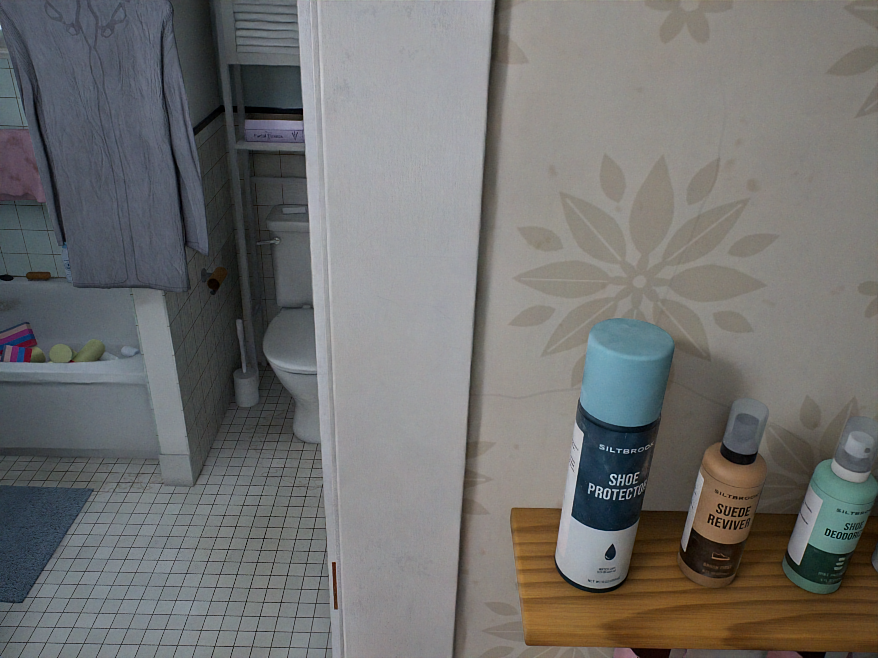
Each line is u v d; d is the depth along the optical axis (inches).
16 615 84.29
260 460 109.88
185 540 95.29
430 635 28.73
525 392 23.97
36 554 92.08
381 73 18.73
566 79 19.31
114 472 106.42
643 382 19.29
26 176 113.99
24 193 114.81
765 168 20.46
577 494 21.72
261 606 86.55
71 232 83.39
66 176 80.24
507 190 20.74
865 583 23.65
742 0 18.42
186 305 98.76
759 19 18.63
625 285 22.16
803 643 21.90
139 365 102.43
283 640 82.57
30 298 124.90
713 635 21.75
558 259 21.74
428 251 21.06
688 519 23.17
